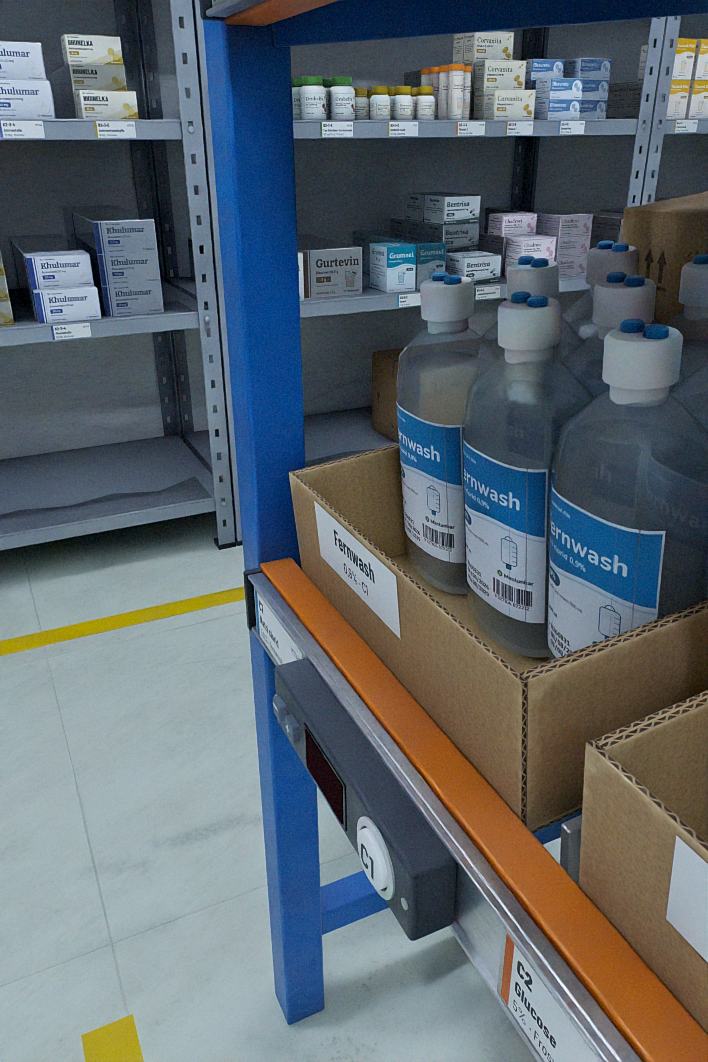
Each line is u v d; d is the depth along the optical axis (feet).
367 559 1.494
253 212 1.621
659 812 0.890
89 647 4.663
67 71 4.629
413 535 1.839
